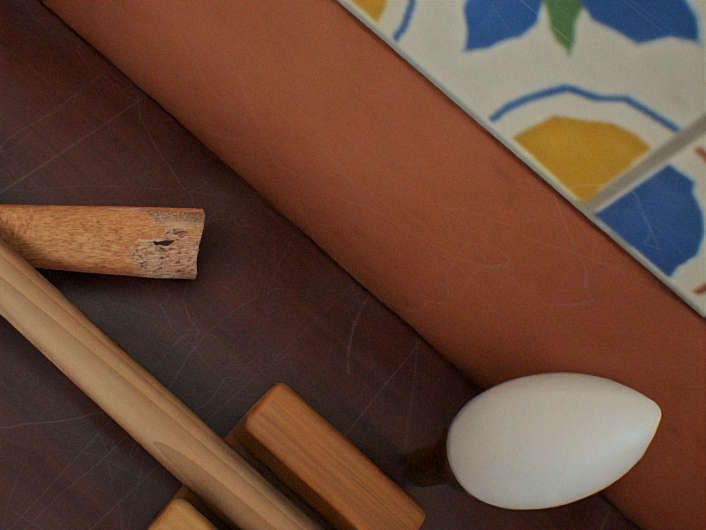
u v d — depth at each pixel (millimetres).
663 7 118
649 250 157
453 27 149
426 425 231
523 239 186
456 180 187
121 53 253
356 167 211
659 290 168
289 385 220
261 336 224
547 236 179
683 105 128
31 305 171
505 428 147
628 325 183
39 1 253
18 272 174
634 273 169
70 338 172
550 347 212
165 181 237
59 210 199
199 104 244
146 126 244
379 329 241
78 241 197
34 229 194
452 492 223
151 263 204
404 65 170
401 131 187
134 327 210
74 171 226
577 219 169
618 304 180
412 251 223
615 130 141
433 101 172
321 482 174
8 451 183
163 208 213
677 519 234
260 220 243
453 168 184
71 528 181
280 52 196
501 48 145
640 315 178
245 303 227
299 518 176
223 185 244
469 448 159
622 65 130
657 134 136
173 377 208
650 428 125
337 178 221
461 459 163
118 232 201
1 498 178
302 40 187
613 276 174
